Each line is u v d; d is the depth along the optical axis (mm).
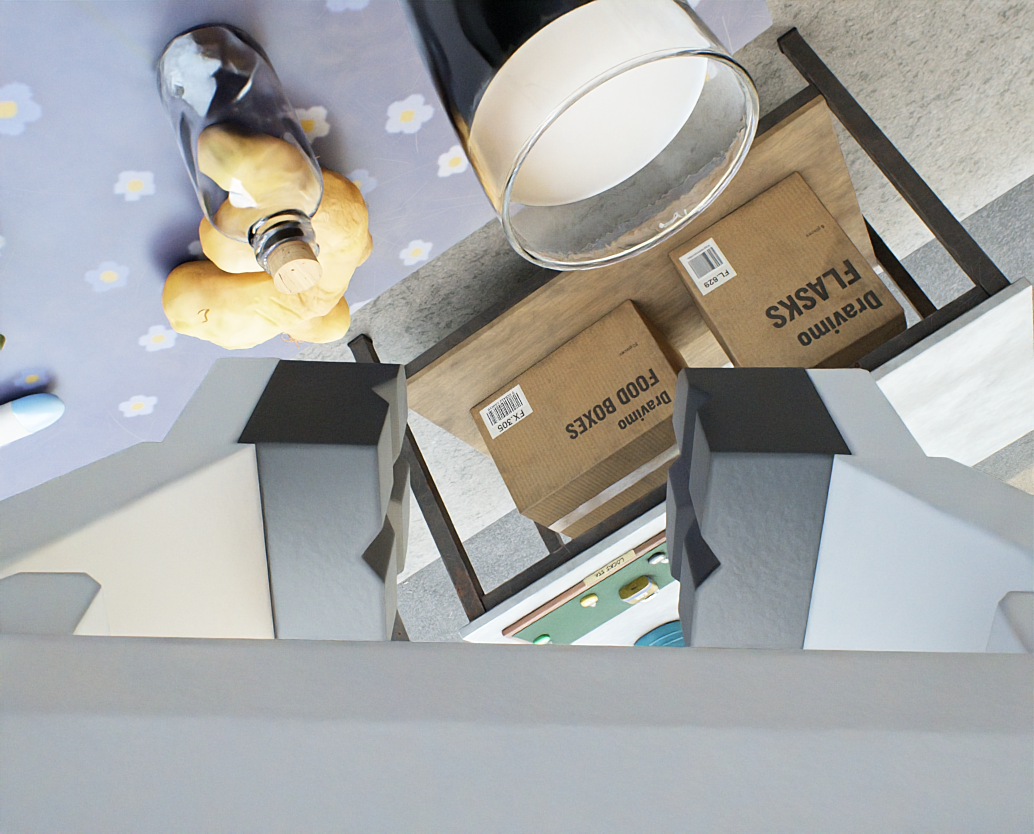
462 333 1757
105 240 424
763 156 1663
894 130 2018
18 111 364
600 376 1809
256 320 446
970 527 63
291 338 497
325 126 424
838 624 75
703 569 78
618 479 1854
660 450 1829
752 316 1674
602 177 334
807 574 77
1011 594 56
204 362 508
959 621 65
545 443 1819
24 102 362
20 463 512
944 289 2682
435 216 493
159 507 66
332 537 76
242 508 73
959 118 2077
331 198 413
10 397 473
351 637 80
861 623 73
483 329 1740
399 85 423
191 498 68
